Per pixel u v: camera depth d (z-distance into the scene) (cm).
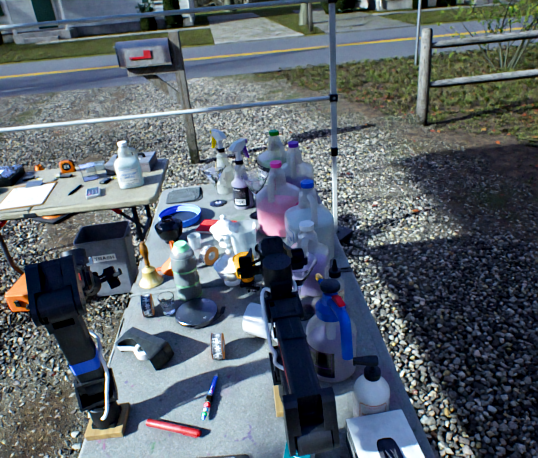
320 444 75.1
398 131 526.5
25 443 189.9
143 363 122.2
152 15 243.9
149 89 878.7
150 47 418.6
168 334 131.8
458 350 220.5
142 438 101.6
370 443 87.9
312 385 76.4
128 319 139.3
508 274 269.2
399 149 470.7
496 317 235.9
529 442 173.9
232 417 104.7
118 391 114.2
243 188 196.2
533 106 573.6
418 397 196.5
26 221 386.0
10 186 250.3
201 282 153.9
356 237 320.3
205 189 225.2
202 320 132.6
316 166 451.8
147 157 256.9
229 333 130.1
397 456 84.2
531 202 345.3
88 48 1671.5
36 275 83.6
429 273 275.6
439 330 231.9
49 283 85.7
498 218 327.5
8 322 264.0
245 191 197.2
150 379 116.9
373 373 92.5
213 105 713.7
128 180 231.4
